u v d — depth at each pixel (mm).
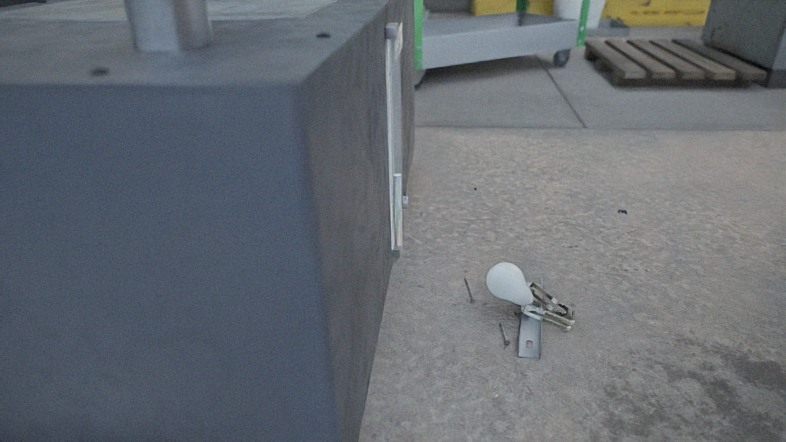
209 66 279
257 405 359
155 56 307
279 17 445
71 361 354
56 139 269
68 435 397
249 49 321
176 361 344
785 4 1477
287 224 282
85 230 297
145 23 310
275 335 324
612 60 1685
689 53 1760
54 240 303
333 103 315
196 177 273
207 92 249
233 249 294
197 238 292
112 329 335
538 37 1729
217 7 512
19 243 307
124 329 334
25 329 343
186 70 271
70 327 338
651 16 2660
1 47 346
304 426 365
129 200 284
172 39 315
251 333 325
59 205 290
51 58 308
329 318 322
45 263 312
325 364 334
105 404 374
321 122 287
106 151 270
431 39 1544
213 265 301
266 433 373
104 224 294
